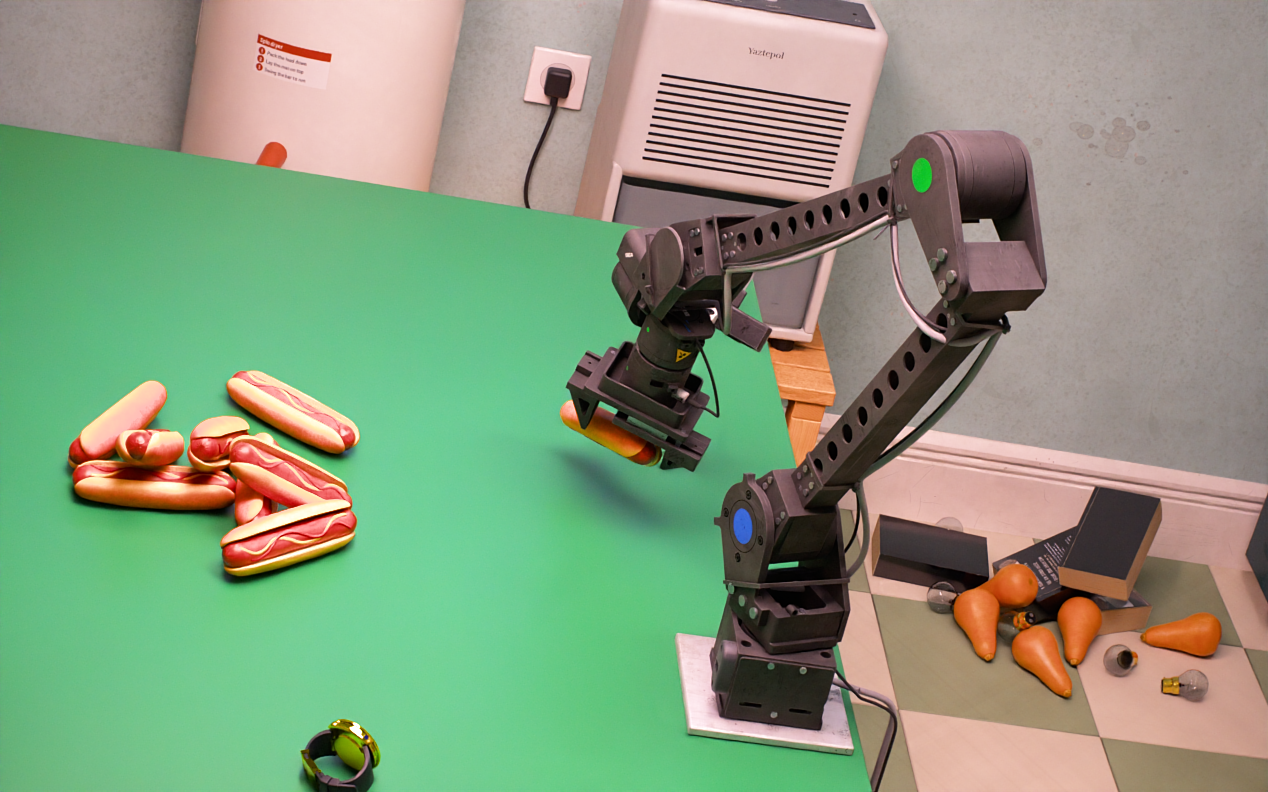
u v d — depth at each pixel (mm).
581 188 3872
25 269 2786
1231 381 4260
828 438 2244
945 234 2044
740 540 2322
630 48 3636
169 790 2090
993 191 2061
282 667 2269
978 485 4300
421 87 3550
